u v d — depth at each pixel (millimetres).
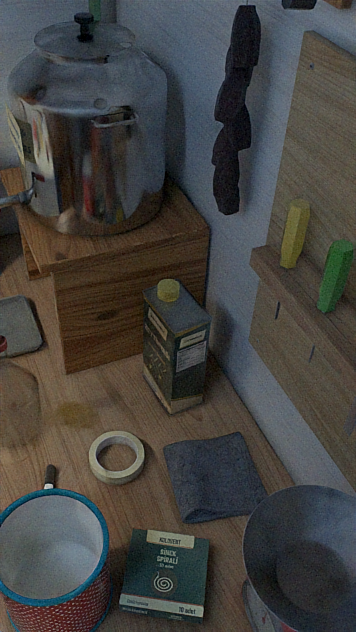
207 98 1015
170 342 1041
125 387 1225
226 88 808
